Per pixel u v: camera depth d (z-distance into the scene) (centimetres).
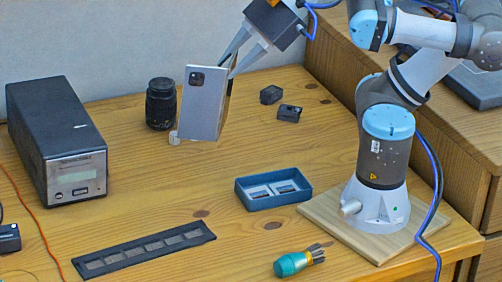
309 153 205.8
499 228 194.1
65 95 195.7
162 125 207.4
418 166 203.8
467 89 197.4
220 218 186.0
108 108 214.7
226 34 224.4
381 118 176.7
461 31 169.0
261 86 226.8
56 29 204.5
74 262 172.2
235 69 176.9
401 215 183.4
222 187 194.1
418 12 224.3
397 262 179.1
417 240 180.8
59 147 180.9
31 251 174.7
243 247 179.6
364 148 178.6
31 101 193.0
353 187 183.7
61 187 182.8
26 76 206.9
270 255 178.3
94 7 205.9
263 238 182.1
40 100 193.6
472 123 192.7
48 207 184.2
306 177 198.8
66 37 206.5
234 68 177.4
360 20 166.0
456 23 170.0
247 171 199.1
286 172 196.2
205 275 172.7
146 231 181.4
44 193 182.4
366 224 182.7
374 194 181.0
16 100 193.0
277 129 212.5
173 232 180.7
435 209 183.4
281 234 183.4
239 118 215.1
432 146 198.2
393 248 180.3
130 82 219.3
